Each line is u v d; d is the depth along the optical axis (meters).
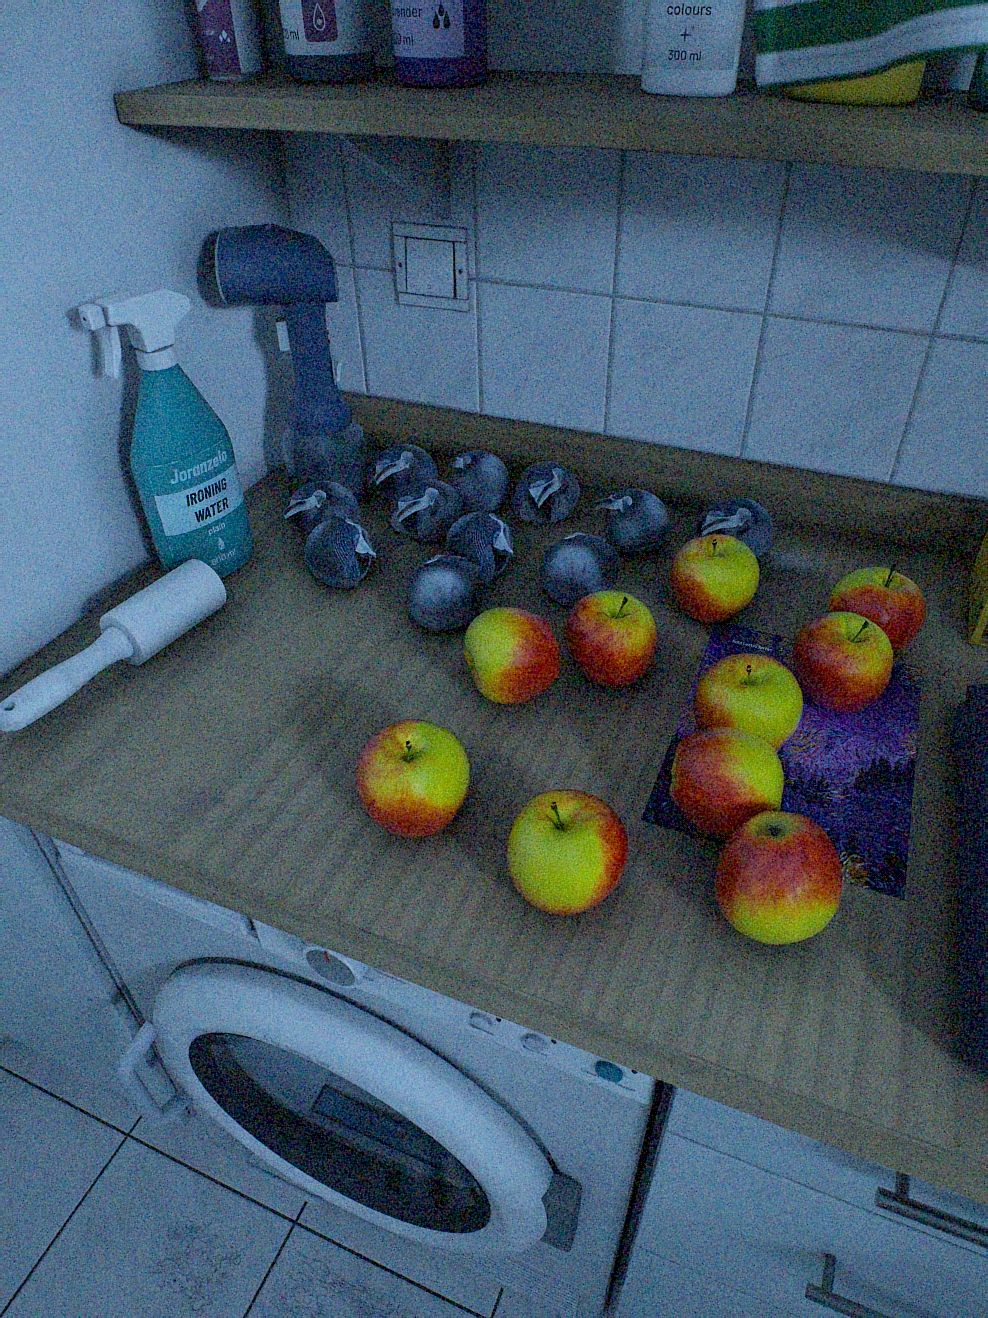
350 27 0.694
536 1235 0.829
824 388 0.843
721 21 0.595
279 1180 1.116
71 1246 1.190
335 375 0.906
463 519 0.832
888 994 0.515
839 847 0.599
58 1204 1.231
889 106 0.592
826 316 0.803
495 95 0.646
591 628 0.689
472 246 0.896
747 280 0.812
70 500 0.771
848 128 0.526
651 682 0.735
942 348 0.781
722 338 0.853
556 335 0.918
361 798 0.586
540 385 0.960
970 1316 0.634
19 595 0.745
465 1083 0.749
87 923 0.925
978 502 0.843
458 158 0.849
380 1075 0.732
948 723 0.692
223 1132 1.198
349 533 0.816
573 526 0.931
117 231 0.746
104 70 0.694
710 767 0.564
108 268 0.747
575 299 0.887
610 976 0.527
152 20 0.724
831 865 0.507
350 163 0.894
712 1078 0.491
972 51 0.270
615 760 0.666
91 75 0.684
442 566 0.764
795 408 0.865
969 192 0.704
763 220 0.776
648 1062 0.509
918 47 0.279
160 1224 1.212
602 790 0.643
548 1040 0.652
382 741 0.588
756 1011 0.508
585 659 0.696
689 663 0.754
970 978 0.498
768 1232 0.680
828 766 0.658
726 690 0.629
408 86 0.693
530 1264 1.022
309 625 0.802
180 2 0.745
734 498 0.850
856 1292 0.684
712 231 0.799
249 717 0.708
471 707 0.714
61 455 0.750
